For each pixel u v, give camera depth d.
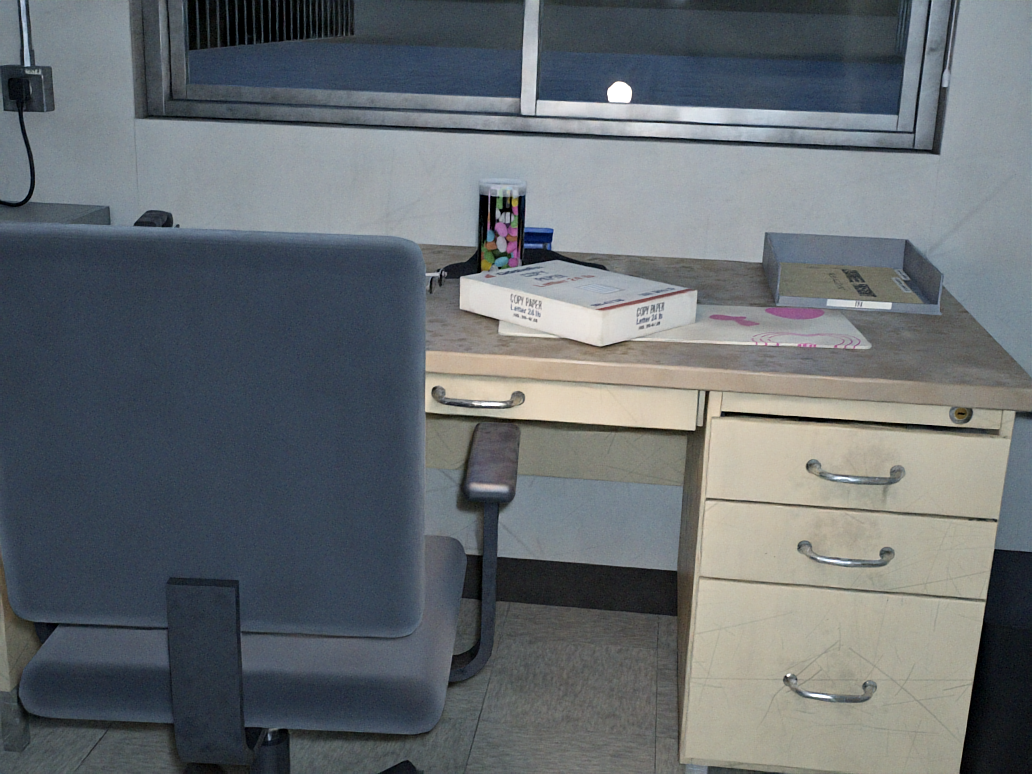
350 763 2.063
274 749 1.630
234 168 2.437
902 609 1.749
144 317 1.196
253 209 2.456
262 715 1.403
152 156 2.450
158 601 1.314
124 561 1.297
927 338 1.850
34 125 2.460
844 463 1.699
